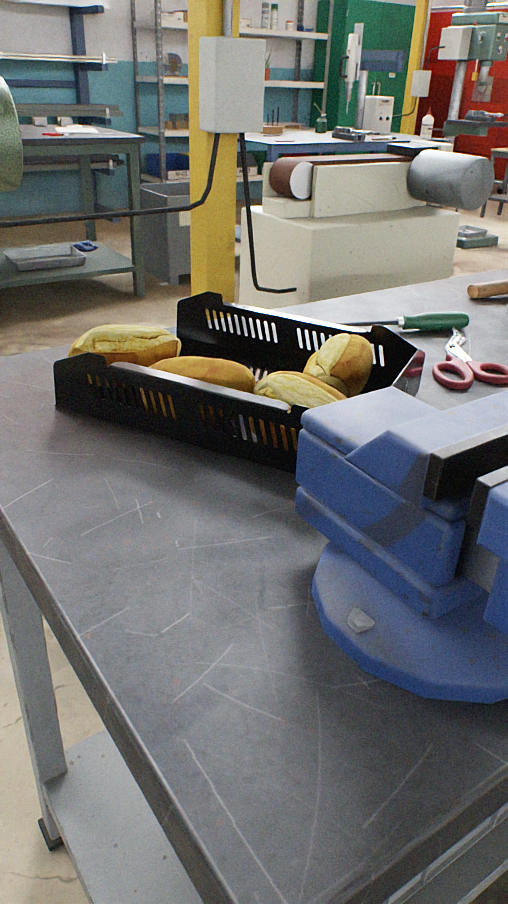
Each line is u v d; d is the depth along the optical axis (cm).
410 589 40.6
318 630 43.0
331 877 29.8
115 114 560.3
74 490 56.2
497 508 31.1
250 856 30.5
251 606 44.7
